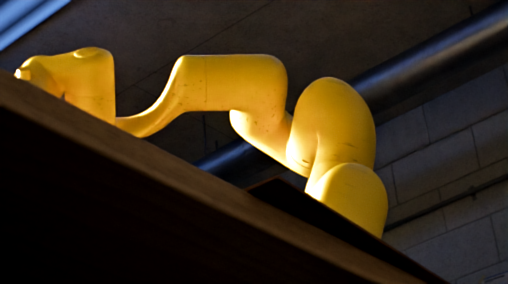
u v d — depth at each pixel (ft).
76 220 2.596
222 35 12.901
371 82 12.191
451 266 13.286
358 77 12.389
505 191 13.161
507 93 13.698
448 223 13.564
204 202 2.572
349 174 4.379
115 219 2.607
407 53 11.989
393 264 3.207
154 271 2.884
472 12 12.887
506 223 12.977
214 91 5.027
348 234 3.003
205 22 12.655
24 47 12.775
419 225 13.863
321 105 4.863
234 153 13.307
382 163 14.686
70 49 12.889
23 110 2.191
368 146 4.816
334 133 4.812
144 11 12.382
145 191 2.498
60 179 2.419
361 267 3.041
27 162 2.344
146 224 2.643
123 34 12.723
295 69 13.638
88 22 12.469
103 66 4.954
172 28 12.702
